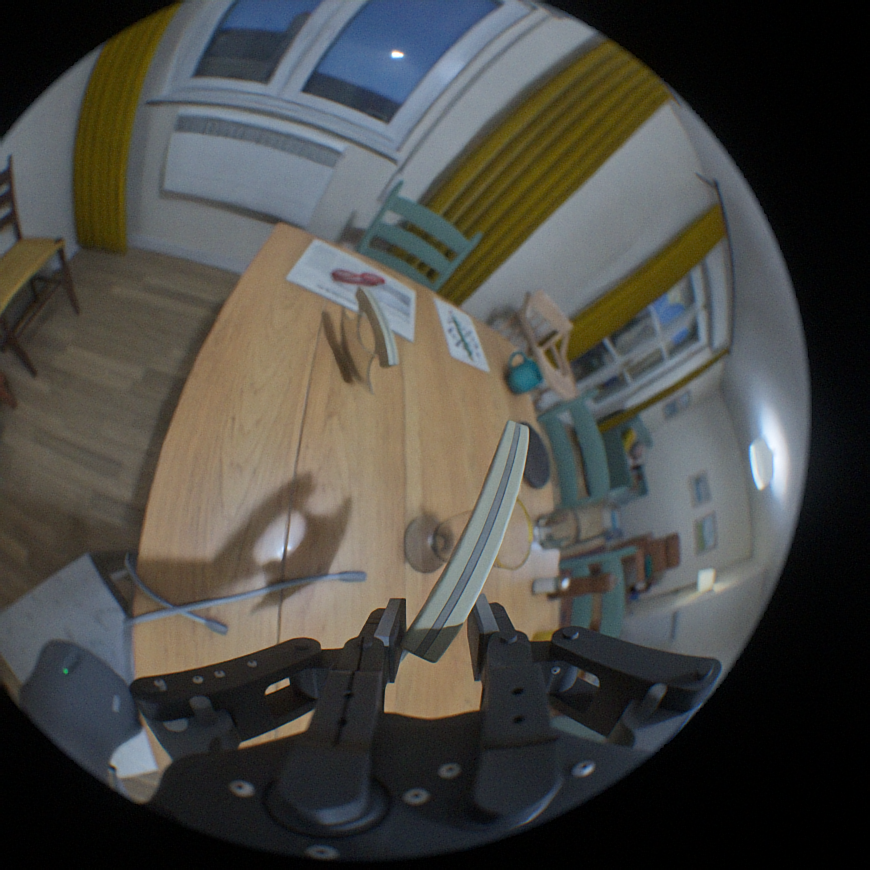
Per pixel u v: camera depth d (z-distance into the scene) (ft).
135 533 2.292
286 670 0.168
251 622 0.769
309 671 0.184
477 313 5.262
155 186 2.728
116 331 3.030
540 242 3.570
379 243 4.122
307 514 1.066
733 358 2.910
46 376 2.176
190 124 1.805
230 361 1.185
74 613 0.666
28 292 1.978
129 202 2.817
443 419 1.692
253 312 1.362
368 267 2.051
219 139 2.158
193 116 1.730
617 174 1.850
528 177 2.278
